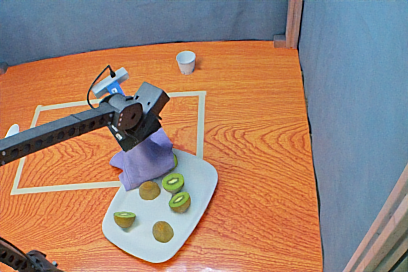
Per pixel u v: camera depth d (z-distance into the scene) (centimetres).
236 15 130.8
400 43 48.6
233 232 110.8
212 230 111.1
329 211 99.2
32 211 113.6
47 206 114.2
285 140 122.7
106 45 138.9
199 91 130.6
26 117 128.5
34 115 128.6
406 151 51.0
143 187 111.3
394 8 47.9
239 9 128.4
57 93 132.4
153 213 112.1
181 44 140.5
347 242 82.5
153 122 102.7
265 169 118.6
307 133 123.8
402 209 41.7
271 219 112.3
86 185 116.8
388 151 56.8
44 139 67.0
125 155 110.0
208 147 121.6
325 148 104.0
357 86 72.0
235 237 110.3
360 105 70.0
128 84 132.7
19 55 136.5
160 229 106.2
